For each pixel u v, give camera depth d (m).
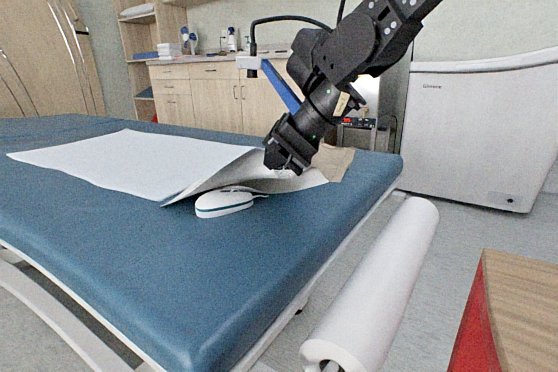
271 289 0.343
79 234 0.456
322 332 0.356
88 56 3.171
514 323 0.324
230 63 2.385
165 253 0.404
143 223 0.483
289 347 0.972
